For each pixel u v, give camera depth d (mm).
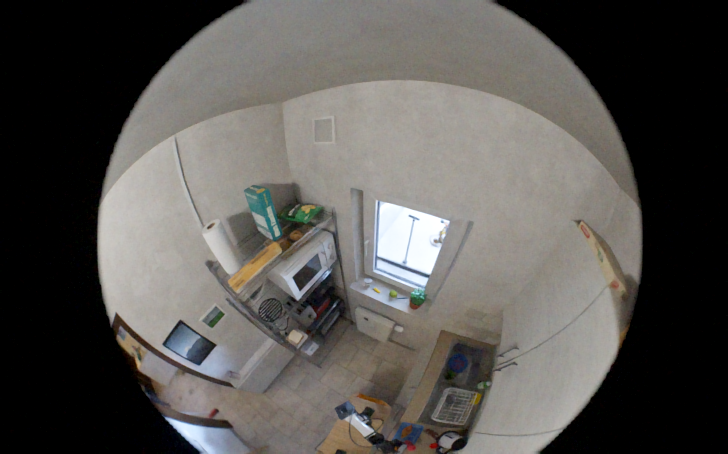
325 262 1150
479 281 816
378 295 1346
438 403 761
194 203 512
